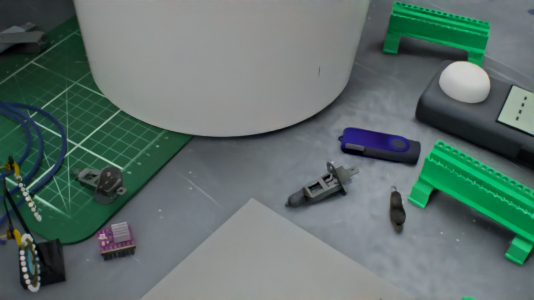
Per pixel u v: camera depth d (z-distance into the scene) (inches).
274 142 17.07
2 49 19.18
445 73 17.58
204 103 15.93
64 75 18.61
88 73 18.73
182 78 15.38
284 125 17.17
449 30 19.67
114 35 15.26
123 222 14.77
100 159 16.11
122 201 15.11
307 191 15.29
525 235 14.15
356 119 17.95
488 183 14.56
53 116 17.05
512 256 14.47
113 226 13.85
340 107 18.30
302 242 14.47
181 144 16.67
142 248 14.24
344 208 15.46
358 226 15.06
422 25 19.86
